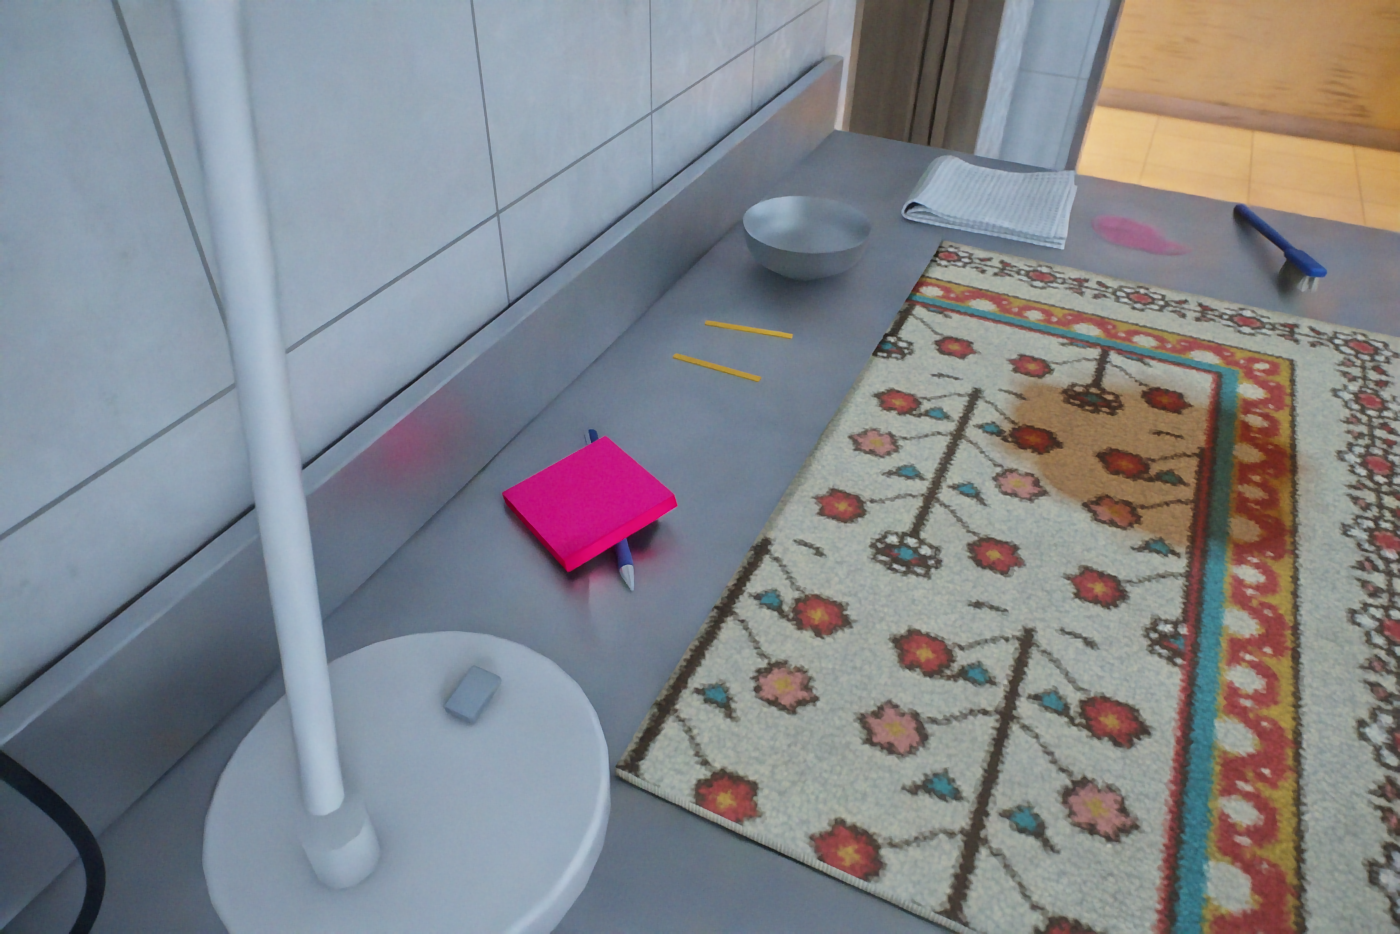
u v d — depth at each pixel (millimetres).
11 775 323
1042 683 475
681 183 766
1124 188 974
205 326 410
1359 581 535
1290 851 409
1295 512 579
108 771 405
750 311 768
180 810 422
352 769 415
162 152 369
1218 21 3415
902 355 707
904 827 414
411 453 534
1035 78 2440
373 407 526
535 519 555
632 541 560
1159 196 960
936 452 618
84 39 331
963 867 400
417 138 496
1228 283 820
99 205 352
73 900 391
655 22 686
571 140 630
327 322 475
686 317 759
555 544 538
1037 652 491
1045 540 556
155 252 378
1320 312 785
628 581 527
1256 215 897
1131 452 622
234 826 393
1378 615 515
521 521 571
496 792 408
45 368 352
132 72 349
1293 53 3373
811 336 741
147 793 428
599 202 687
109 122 347
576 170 646
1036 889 394
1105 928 382
